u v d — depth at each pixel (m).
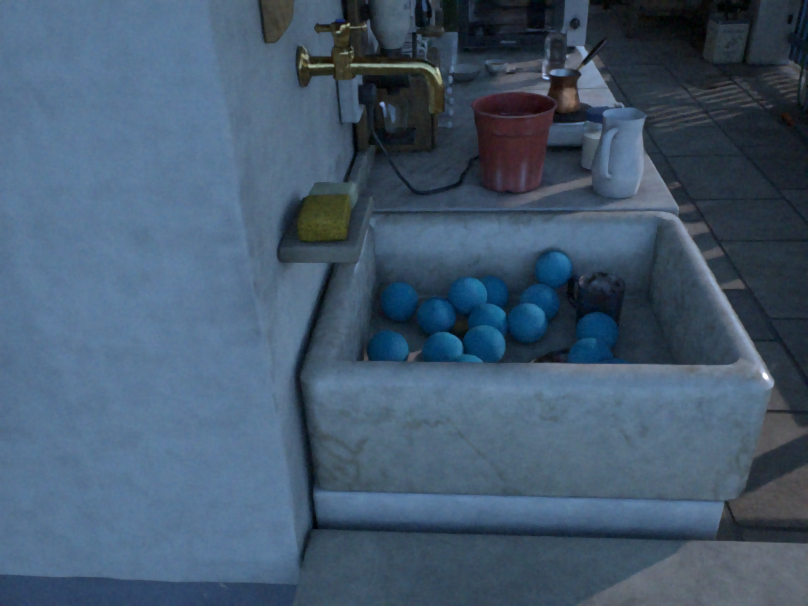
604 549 1.027
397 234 1.377
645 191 1.433
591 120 1.483
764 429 2.136
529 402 0.958
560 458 1.005
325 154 1.220
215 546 1.048
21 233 0.801
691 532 1.061
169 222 0.780
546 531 1.081
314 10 1.127
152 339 0.863
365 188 1.498
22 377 0.909
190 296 0.827
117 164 0.749
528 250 1.375
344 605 0.965
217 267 0.805
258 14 0.822
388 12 1.384
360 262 1.246
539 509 1.059
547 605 0.954
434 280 1.423
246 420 0.919
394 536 1.060
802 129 4.324
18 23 0.682
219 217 0.772
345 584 0.993
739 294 2.776
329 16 1.251
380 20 1.395
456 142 1.716
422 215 1.375
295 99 1.003
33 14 0.676
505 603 0.959
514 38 2.426
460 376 0.956
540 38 2.420
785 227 3.239
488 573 1.000
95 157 0.747
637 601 0.954
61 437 0.957
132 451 0.962
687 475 1.005
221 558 1.060
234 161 0.744
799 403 2.227
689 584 0.973
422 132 1.645
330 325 1.063
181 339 0.860
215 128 0.721
